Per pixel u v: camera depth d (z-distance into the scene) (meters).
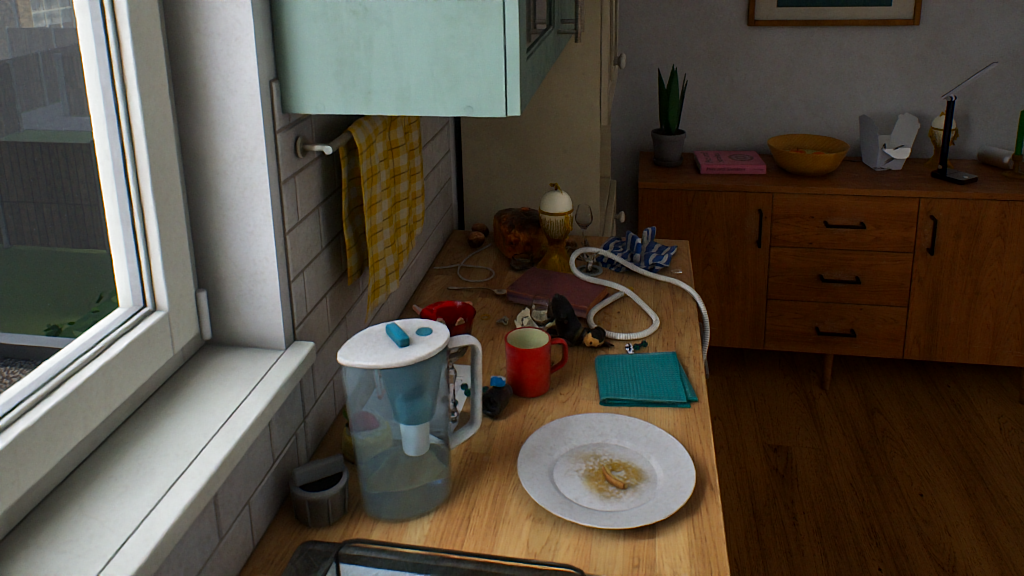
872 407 2.906
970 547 2.258
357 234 1.344
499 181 2.196
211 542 0.968
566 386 1.445
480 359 1.178
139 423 1.006
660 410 1.368
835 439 2.735
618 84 3.255
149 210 1.029
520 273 1.913
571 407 1.382
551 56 1.413
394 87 1.097
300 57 1.112
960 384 3.033
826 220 2.821
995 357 2.830
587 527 1.109
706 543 1.075
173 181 1.067
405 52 1.082
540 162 2.161
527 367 1.393
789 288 2.905
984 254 2.752
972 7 2.950
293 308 1.192
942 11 2.972
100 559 0.789
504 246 1.995
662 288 1.817
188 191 1.139
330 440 1.310
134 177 1.015
